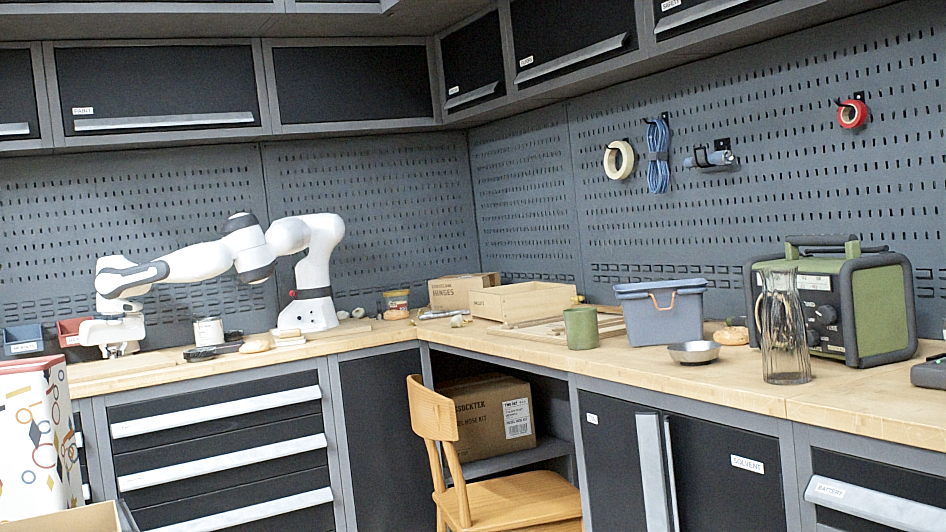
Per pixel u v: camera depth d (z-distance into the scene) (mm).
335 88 3053
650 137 2423
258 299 3129
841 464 1362
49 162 2841
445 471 3003
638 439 1781
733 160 2206
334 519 2718
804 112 1991
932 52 1693
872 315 1585
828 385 1490
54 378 1447
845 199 1920
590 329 2076
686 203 2499
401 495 2805
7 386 1397
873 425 1284
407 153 3379
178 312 3012
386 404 2783
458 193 3472
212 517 2542
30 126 2642
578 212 2849
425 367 2841
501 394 3127
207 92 2867
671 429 1728
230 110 2898
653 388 1741
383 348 2779
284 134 2989
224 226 2608
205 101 2864
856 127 1843
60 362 1477
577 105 2783
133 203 2951
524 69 2675
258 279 2619
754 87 2116
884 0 1727
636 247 2599
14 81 2623
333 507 2713
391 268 3348
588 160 2765
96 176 2902
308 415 2677
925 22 1698
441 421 2332
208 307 3055
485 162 3380
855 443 1332
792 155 2037
